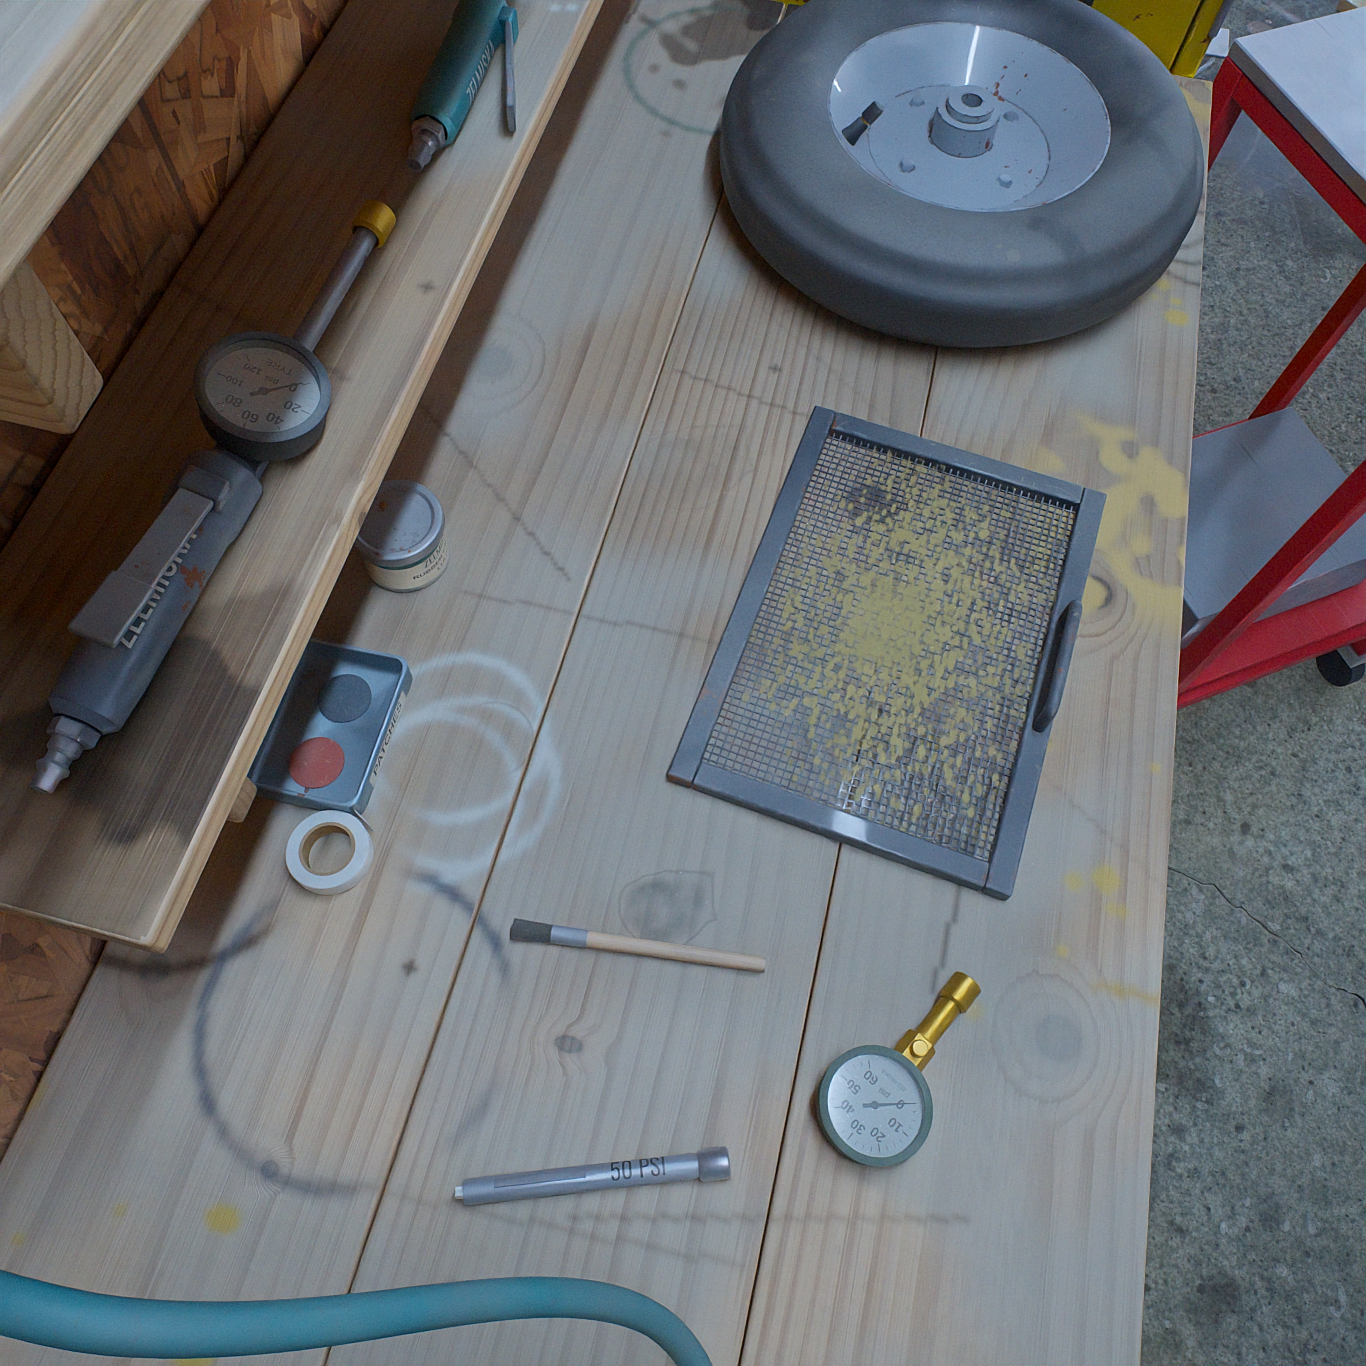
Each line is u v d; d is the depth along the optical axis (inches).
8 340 9.56
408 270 21.35
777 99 32.00
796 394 31.84
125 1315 11.40
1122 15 48.85
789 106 31.85
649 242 34.35
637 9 39.44
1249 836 63.64
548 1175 22.10
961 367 32.47
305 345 19.56
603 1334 21.36
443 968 24.35
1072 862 25.86
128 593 15.81
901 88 34.75
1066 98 33.91
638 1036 23.83
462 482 30.12
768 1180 22.66
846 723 27.27
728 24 39.21
